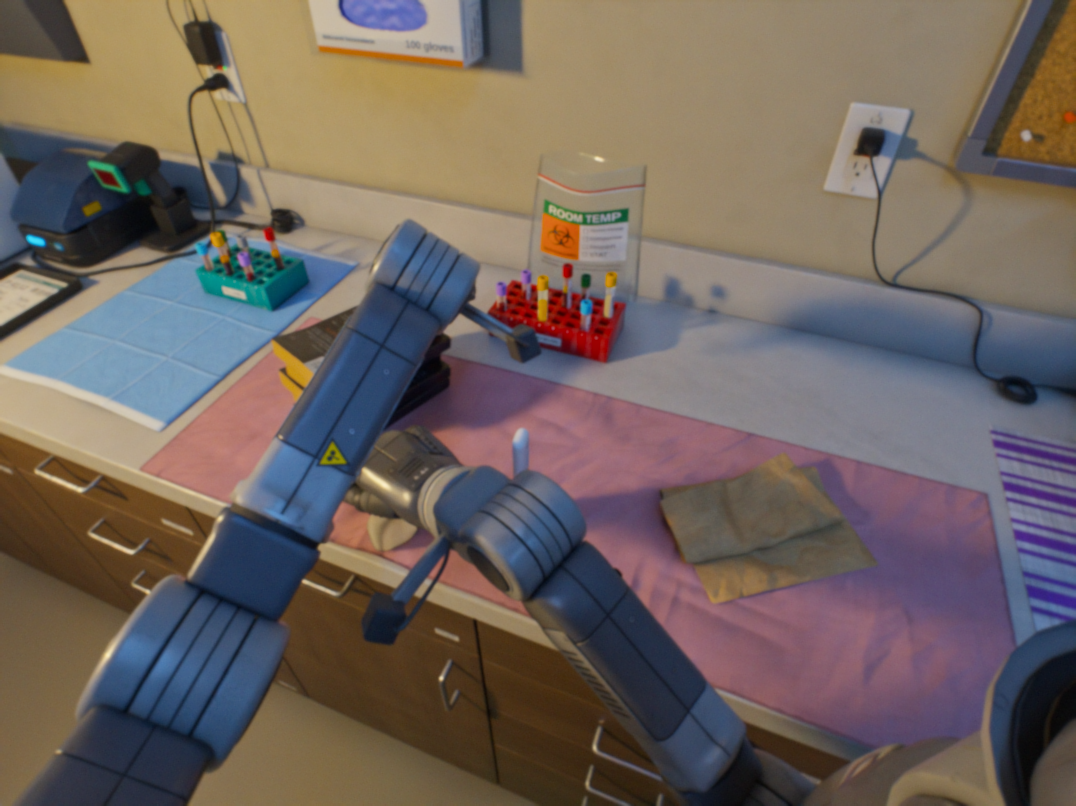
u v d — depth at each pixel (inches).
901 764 11.04
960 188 30.60
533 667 29.13
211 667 13.42
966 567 25.79
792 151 32.44
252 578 14.87
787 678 22.43
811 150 32.06
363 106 40.27
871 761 12.01
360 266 43.53
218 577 14.70
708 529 25.97
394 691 40.12
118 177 40.15
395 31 33.22
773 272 36.27
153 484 29.78
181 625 13.61
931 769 8.40
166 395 33.52
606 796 33.92
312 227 47.79
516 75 35.28
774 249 36.20
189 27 39.39
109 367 35.27
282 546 14.97
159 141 49.18
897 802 9.10
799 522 26.70
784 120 31.63
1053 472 29.60
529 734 35.62
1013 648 23.20
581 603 15.63
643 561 26.05
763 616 24.22
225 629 14.13
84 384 34.16
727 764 15.77
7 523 51.46
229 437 31.29
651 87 33.01
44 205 41.39
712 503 26.52
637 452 30.59
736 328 38.20
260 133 44.87
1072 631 8.23
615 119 34.81
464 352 36.42
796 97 30.76
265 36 39.61
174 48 42.83
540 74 34.74
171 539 37.24
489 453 30.53
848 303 35.76
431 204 42.28
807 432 31.65
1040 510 27.93
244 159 47.06
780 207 34.53
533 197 39.95
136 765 11.77
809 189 33.33
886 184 31.75
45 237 41.98
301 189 45.77
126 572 46.60
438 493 17.99
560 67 34.09
